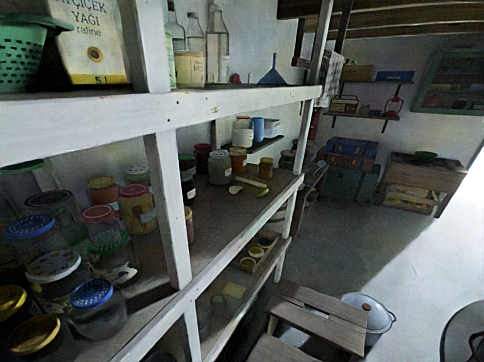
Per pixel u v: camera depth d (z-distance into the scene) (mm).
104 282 430
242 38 1351
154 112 307
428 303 1563
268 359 1056
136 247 673
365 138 2938
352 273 1799
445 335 693
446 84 2357
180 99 339
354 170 2648
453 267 1871
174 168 401
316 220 2478
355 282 1719
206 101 390
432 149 2655
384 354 1266
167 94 318
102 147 834
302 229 2326
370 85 2671
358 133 2951
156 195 410
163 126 327
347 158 2634
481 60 1986
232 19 1228
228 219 817
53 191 518
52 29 295
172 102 328
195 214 843
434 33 2060
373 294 1623
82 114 233
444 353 646
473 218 2549
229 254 674
